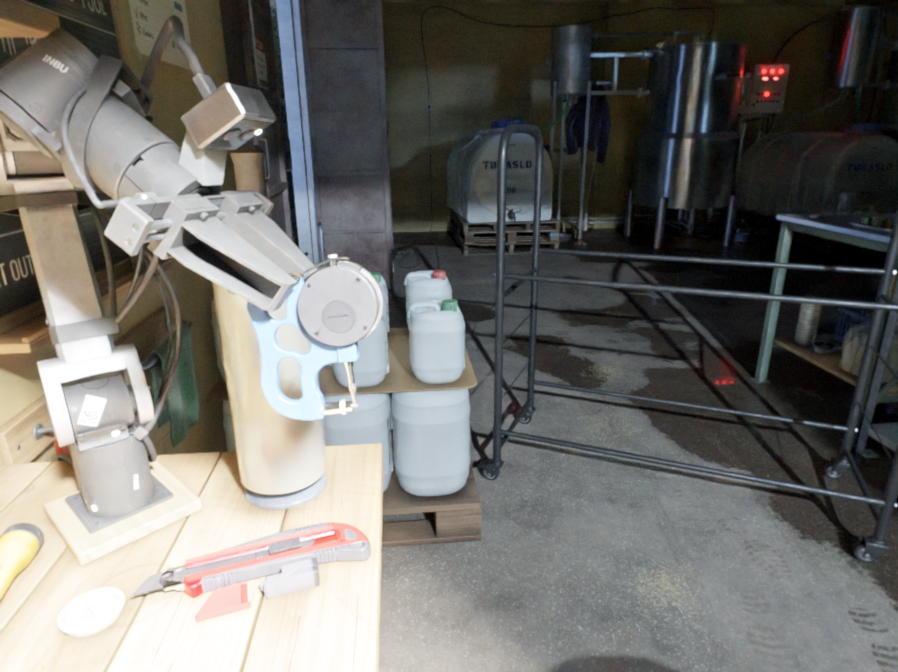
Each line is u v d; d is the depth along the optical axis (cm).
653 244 674.9
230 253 36.8
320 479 72.3
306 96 424.2
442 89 729.1
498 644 146.7
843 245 656.7
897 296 211.7
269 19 311.0
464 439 176.6
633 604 158.7
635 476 218.1
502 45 719.6
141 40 138.7
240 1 256.1
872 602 158.5
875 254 606.8
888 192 610.8
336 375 166.5
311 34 414.7
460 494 184.0
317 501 68.9
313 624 51.5
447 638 148.6
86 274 63.1
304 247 472.4
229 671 47.1
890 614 154.5
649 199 650.1
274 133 323.9
